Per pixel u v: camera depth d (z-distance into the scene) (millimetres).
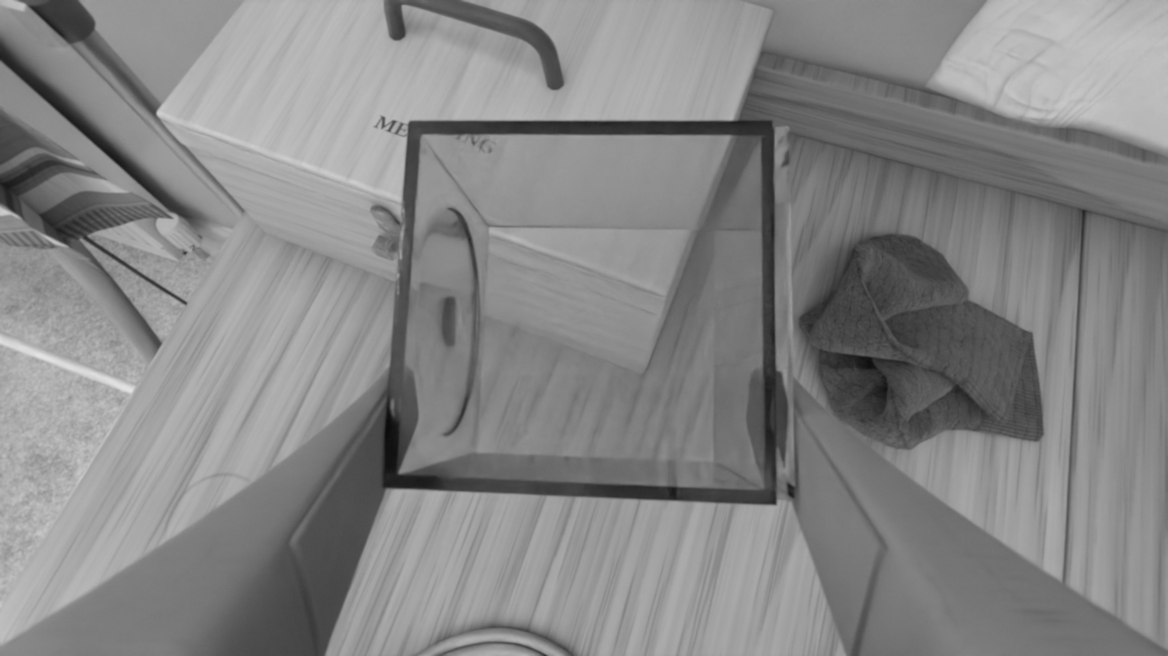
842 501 101
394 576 391
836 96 463
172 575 82
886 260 408
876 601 92
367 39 377
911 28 437
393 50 374
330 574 102
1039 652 71
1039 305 456
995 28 239
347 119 356
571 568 392
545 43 336
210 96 362
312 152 347
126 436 425
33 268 1481
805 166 501
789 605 384
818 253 472
